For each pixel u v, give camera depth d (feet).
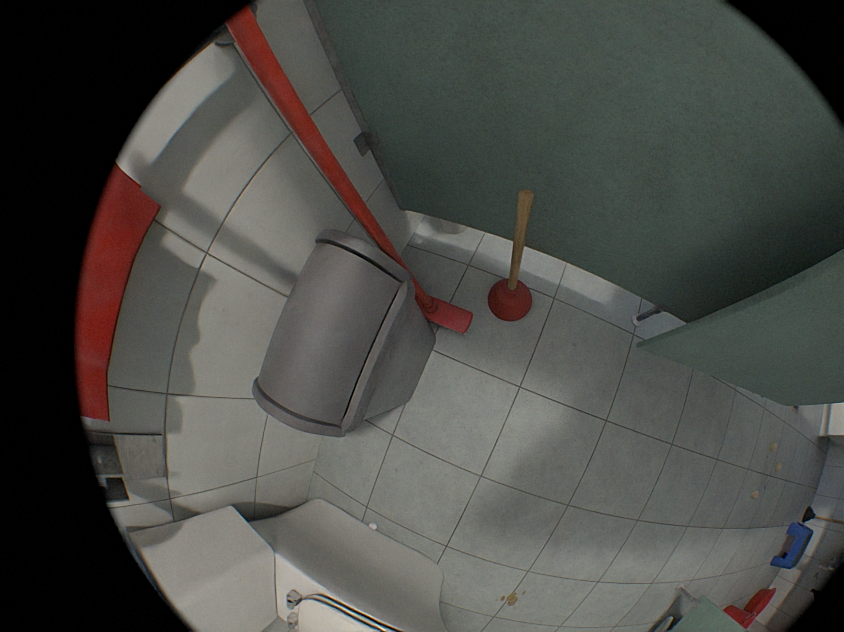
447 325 2.496
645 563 2.112
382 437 2.517
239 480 1.236
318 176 1.256
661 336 1.673
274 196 1.011
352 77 0.831
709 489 2.255
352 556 1.637
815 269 0.373
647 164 0.942
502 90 0.858
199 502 0.744
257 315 1.259
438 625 1.182
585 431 2.490
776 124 0.254
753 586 1.516
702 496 2.247
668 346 1.737
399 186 2.002
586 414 2.522
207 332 0.871
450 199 1.988
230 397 1.142
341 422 1.286
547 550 2.244
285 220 1.189
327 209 1.505
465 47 0.629
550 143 1.110
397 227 2.536
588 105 0.783
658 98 0.567
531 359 2.638
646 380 2.563
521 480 2.417
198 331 0.800
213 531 0.659
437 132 1.270
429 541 2.290
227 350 1.060
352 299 1.203
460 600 2.106
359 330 1.266
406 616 1.094
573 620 1.965
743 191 0.685
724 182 0.731
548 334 2.676
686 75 0.381
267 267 1.209
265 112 0.591
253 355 1.309
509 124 1.073
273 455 1.689
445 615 2.043
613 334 2.662
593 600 2.035
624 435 2.465
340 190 0.812
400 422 2.545
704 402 2.482
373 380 1.372
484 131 1.175
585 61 0.557
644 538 2.199
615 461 2.417
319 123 0.981
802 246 0.594
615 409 2.520
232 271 0.944
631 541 2.205
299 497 2.188
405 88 0.934
